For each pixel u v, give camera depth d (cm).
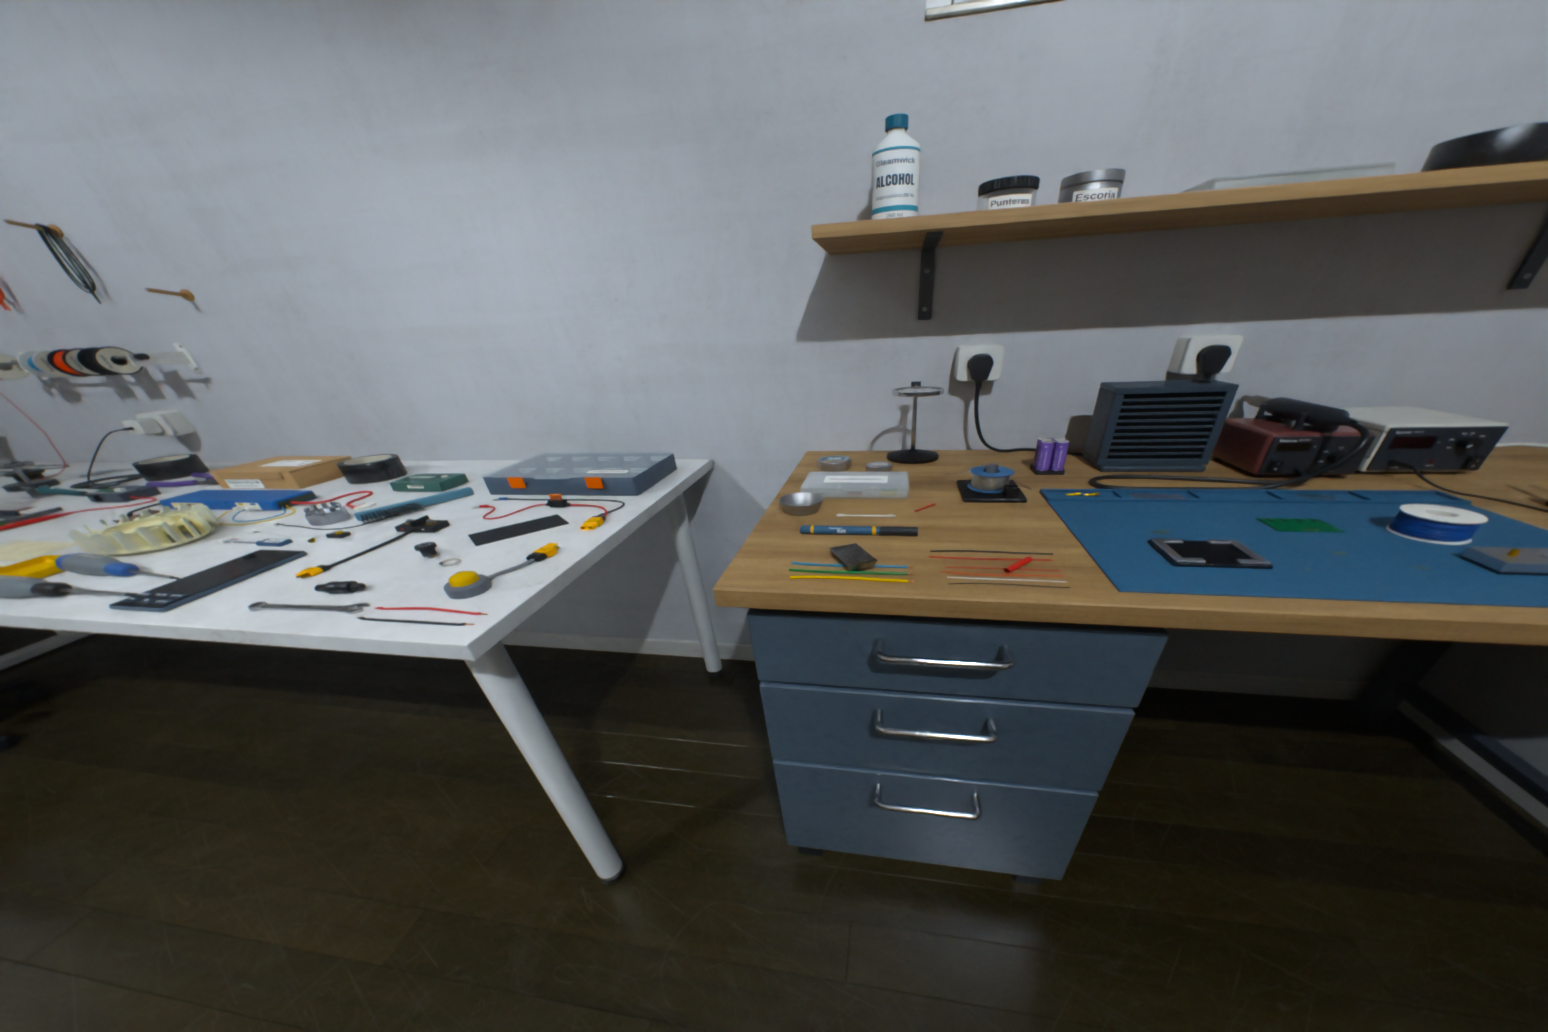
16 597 59.7
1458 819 88.4
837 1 67.0
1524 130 53.6
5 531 84.7
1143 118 68.5
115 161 93.1
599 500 84.0
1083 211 59.9
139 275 105.2
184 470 115.0
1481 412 81.1
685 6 69.5
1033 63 67.3
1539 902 75.9
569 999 70.8
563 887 85.1
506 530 73.0
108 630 55.1
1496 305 73.5
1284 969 69.9
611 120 77.9
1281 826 88.8
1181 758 103.0
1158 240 75.5
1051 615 45.9
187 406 122.5
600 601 137.4
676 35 71.3
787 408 99.0
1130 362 85.1
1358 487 68.0
